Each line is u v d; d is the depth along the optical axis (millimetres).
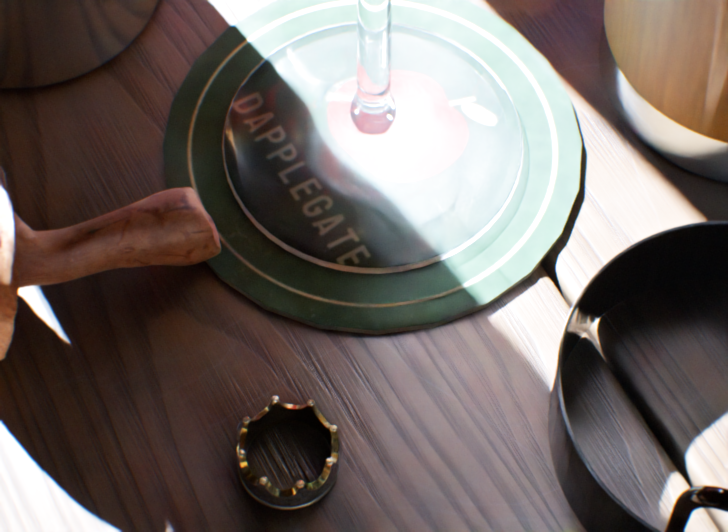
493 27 431
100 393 378
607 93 420
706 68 380
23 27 400
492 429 375
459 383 381
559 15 436
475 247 398
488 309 391
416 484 368
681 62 384
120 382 380
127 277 394
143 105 419
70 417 375
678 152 407
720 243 385
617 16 398
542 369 383
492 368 383
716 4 364
